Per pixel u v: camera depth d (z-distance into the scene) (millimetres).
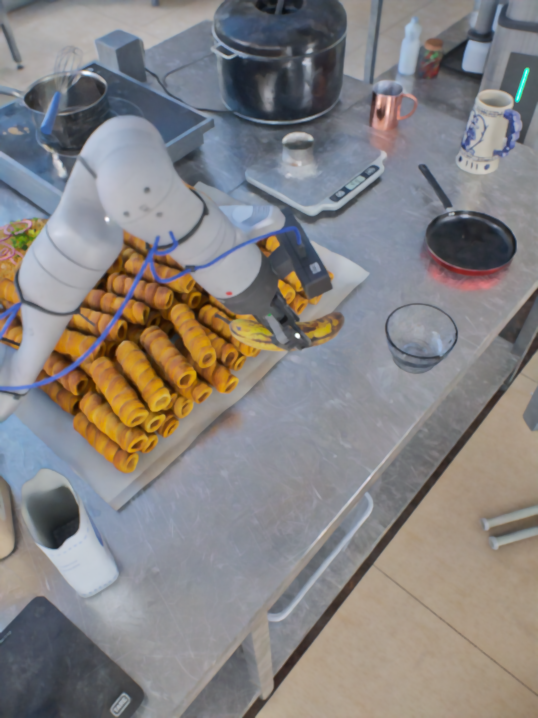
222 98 1676
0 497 938
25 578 910
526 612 1670
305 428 1057
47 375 1089
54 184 1326
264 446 1038
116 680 805
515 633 1638
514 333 2268
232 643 856
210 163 1531
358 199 1433
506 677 1574
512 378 2079
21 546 940
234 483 997
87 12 3987
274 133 1606
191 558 923
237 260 624
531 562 1752
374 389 1104
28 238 1296
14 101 1538
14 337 1095
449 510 1853
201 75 1796
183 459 1026
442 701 1544
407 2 3975
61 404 1059
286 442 1041
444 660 1601
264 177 1445
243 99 1585
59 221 548
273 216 650
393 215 1395
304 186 1421
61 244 550
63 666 817
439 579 1729
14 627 849
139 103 1519
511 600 1690
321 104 1605
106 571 863
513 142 1380
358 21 3827
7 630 846
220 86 1645
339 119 1639
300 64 1488
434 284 1260
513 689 1557
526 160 1511
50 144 1409
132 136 515
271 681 1431
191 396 1020
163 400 986
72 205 552
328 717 1528
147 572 912
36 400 1104
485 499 1872
